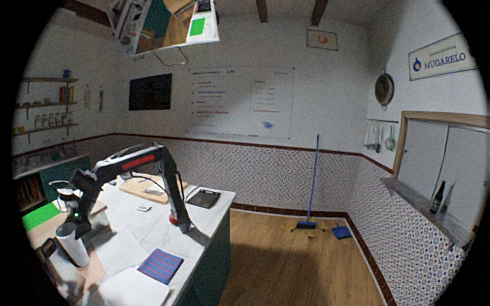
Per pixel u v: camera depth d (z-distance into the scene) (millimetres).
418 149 957
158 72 2243
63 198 268
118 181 1115
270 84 2024
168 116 2359
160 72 2238
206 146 2342
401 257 838
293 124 2093
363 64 1757
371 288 961
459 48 355
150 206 857
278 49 1920
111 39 1983
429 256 550
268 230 2023
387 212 1236
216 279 915
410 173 1036
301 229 2040
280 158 2203
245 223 2153
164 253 549
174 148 2441
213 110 2213
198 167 2433
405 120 1118
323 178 2160
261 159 2249
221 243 1015
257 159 2258
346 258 1437
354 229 1832
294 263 1457
